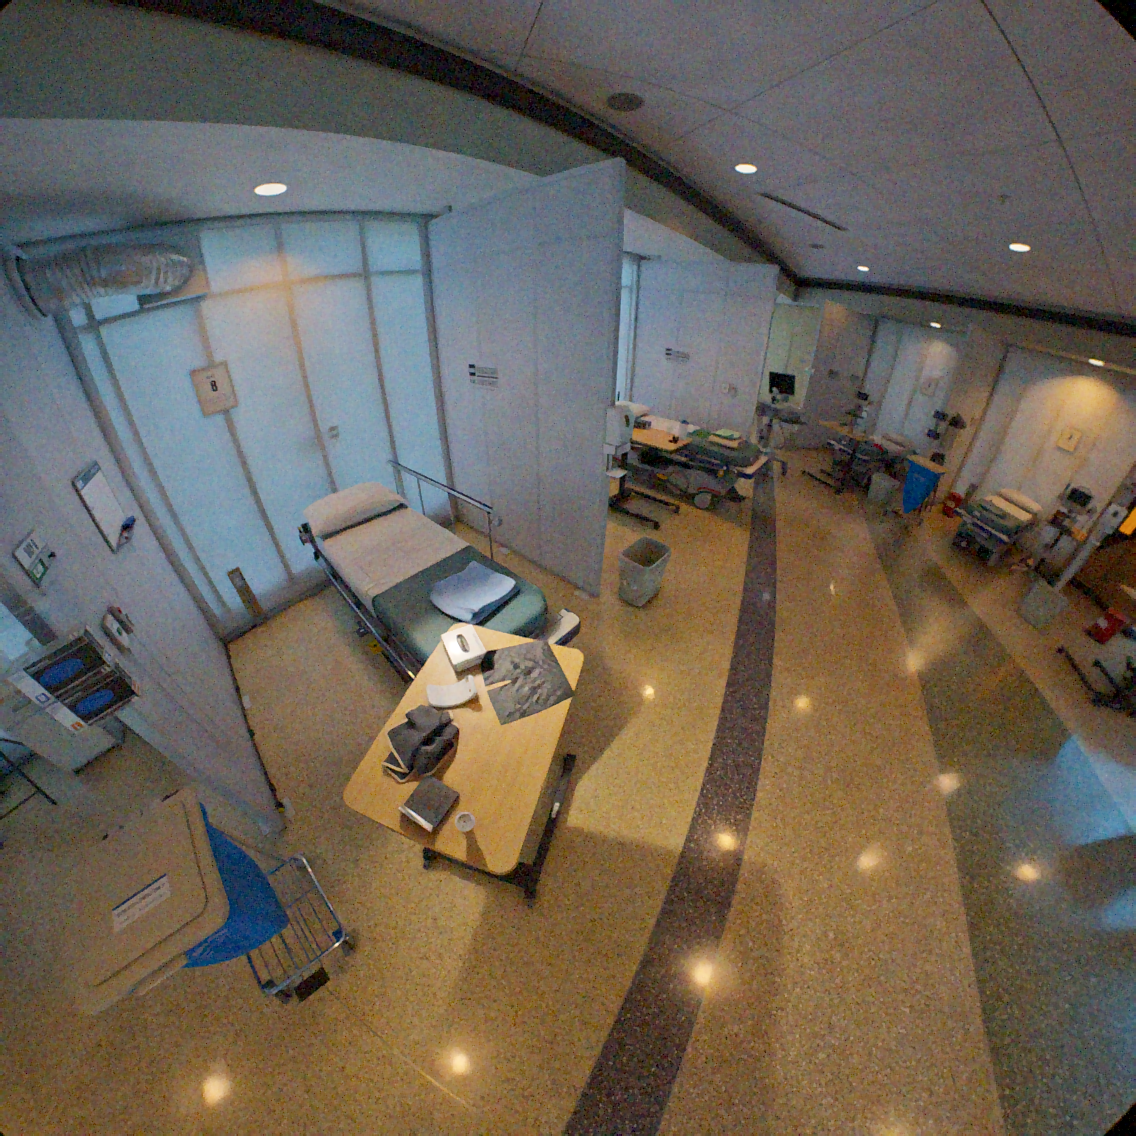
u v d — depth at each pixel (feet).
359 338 7.533
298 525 8.424
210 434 5.980
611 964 3.479
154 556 5.307
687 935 3.702
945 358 13.199
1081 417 8.002
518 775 3.091
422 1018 2.849
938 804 4.448
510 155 4.553
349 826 4.860
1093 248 3.517
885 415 17.826
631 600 9.125
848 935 3.271
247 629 8.210
